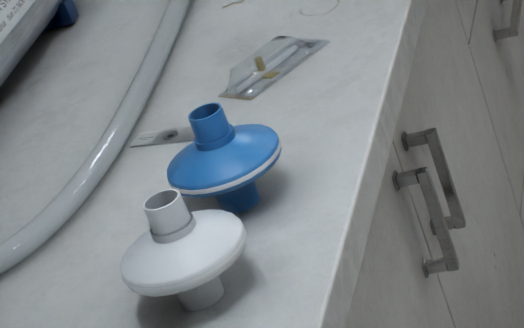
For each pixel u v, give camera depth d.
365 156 1.162
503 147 1.877
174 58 1.493
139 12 1.657
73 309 1.103
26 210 1.288
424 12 1.465
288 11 1.501
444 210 1.493
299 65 1.368
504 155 1.873
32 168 1.366
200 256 1.003
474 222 1.620
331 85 1.303
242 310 1.020
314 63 1.360
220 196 1.148
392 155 1.338
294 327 0.979
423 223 1.399
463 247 1.543
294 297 1.012
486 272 1.629
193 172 1.121
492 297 1.634
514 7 2.015
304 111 1.274
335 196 1.120
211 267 0.998
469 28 1.814
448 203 1.408
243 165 1.109
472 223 1.609
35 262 1.193
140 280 1.008
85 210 1.248
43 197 1.300
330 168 1.164
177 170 1.137
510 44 2.087
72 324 1.083
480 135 1.749
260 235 1.106
